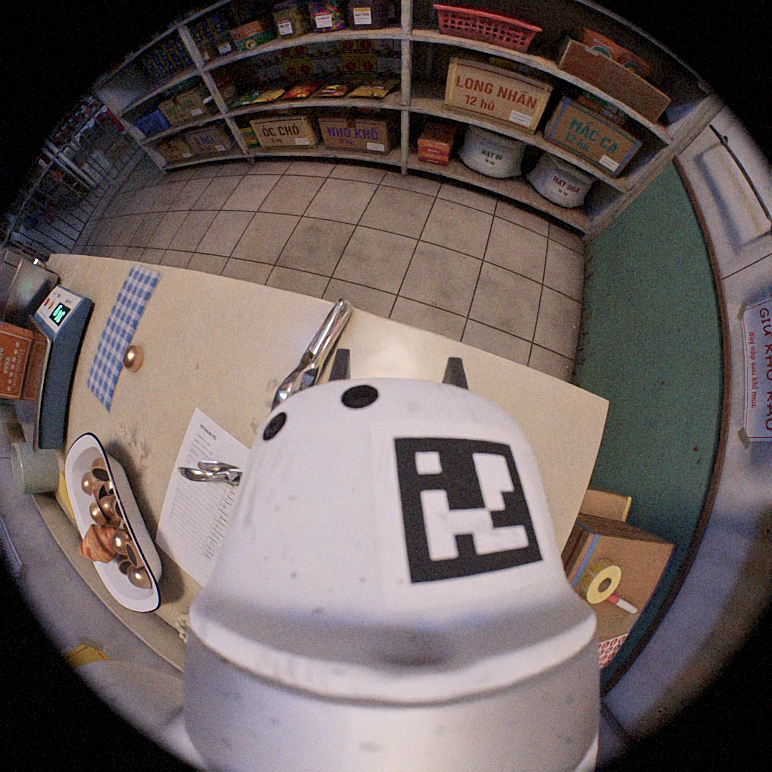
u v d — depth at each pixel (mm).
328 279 1145
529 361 1105
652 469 500
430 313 1126
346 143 1072
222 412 287
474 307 1129
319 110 950
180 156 1126
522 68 462
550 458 281
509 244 1165
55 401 244
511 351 1109
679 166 385
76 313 263
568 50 285
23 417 187
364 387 57
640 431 592
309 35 421
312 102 772
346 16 361
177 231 1205
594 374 918
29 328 209
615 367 791
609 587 270
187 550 266
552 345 1112
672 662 147
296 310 299
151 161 1341
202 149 1096
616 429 706
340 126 954
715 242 328
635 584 291
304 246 1166
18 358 170
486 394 288
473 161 1040
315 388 62
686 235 441
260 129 973
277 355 294
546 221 1186
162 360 294
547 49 412
